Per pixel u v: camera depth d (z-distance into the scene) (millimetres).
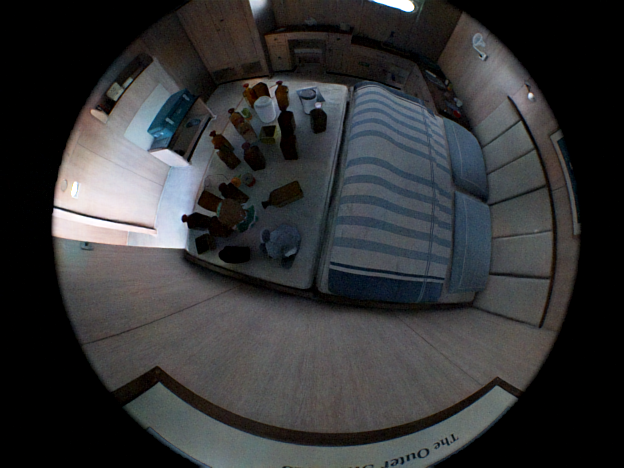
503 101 303
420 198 640
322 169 771
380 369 260
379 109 658
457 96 855
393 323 546
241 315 420
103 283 144
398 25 611
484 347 229
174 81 838
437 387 155
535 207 268
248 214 613
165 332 193
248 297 580
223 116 1534
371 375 240
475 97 606
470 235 604
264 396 153
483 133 641
